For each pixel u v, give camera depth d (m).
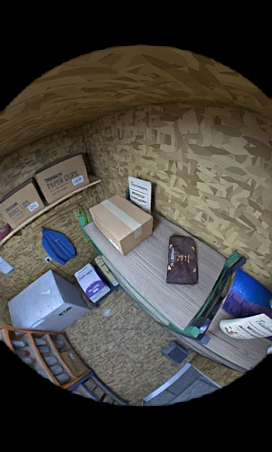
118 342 1.270
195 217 0.562
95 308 1.661
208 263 0.503
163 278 0.473
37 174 0.644
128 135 0.561
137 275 0.487
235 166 0.297
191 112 0.283
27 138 0.371
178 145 0.412
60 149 0.836
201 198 0.480
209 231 0.536
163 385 0.683
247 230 0.370
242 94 0.082
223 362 0.316
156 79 0.120
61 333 1.147
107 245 0.601
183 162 0.446
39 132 0.392
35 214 0.762
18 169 0.618
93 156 1.001
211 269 0.480
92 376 0.708
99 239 0.629
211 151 0.332
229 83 0.068
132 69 0.082
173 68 0.073
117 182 0.939
